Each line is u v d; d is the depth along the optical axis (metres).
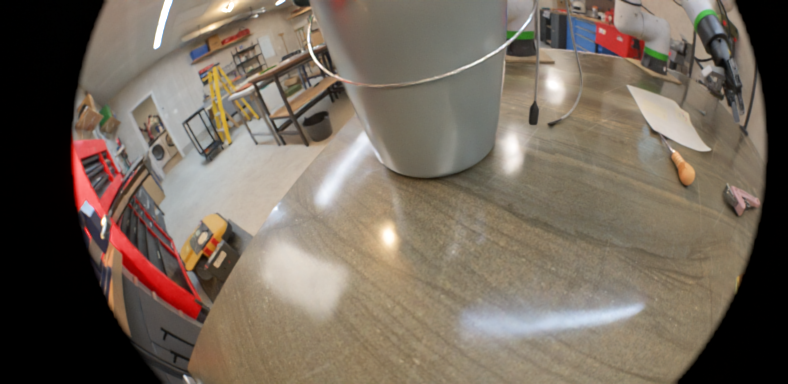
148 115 2.883
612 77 0.481
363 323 0.149
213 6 2.189
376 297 0.171
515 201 0.233
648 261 0.114
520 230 0.202
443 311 0.152
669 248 0.106
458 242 0.208
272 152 2.197
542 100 0.416
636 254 0.128
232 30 4.166
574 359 0.081
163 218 1.311
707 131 0.183
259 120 3.397
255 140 2.472
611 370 0.051
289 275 0.194
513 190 0.247
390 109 0.216
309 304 0.165
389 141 0.253
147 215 0.689
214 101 2.667
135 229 0.356
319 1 0.159
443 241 0.212
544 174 0.256
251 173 1.915
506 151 0.307
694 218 0.103
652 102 0.335
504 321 0.133
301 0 0.208
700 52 0.455
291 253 0.219
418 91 0.196
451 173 0.277
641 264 0.116
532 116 0.287
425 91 0.196
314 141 2.161
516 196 0.239
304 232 0.245
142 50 1.086
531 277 0.158
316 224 0.255
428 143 0.239
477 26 0.167
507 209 0.227
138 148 1.801
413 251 0.208
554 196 0.224
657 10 0.870
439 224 0.230
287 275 0.193
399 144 0.249
